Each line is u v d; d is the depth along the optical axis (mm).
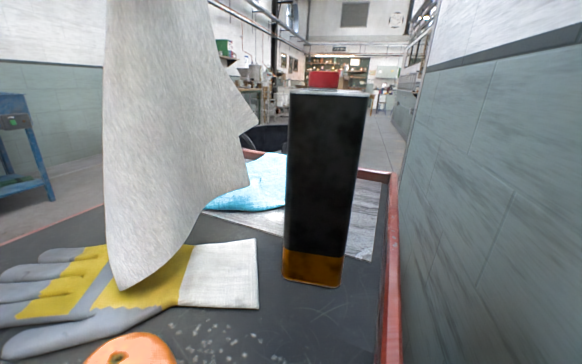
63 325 195
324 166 209
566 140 336
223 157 272
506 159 462
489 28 605
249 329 209
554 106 366
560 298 311
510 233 422
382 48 11111
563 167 335
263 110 6559
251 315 222
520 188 413
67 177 2639
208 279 247
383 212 412
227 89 243
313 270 249
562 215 326
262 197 405
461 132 680
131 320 203
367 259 295
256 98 6695
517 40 482
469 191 586
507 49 513
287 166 220
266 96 6158
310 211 227
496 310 429
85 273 248
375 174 536
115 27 180
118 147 195
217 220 369
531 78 426
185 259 271
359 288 256
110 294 222
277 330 209
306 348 196
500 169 477
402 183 1349
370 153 4041
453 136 732
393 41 10889
